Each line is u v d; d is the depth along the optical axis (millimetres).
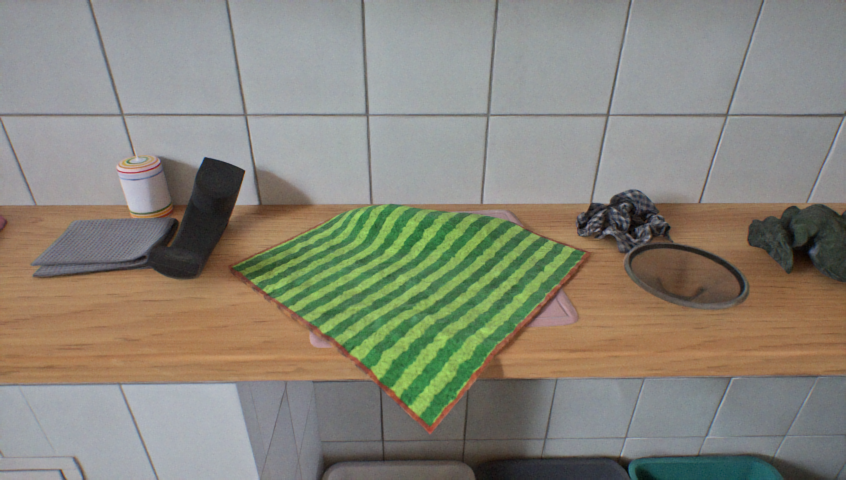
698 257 593
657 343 466
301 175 684
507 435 957
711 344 466
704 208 700
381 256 579
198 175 609
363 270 554
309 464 843
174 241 557
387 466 947
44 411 502
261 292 521
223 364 450
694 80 633
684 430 961
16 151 658
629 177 697
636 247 547
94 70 610
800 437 979
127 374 453
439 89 631
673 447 986
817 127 667
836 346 465
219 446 534
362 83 625
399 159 676
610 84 633
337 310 494
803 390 914
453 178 692
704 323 491
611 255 595
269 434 605
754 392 914
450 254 577
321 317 485
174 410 506
